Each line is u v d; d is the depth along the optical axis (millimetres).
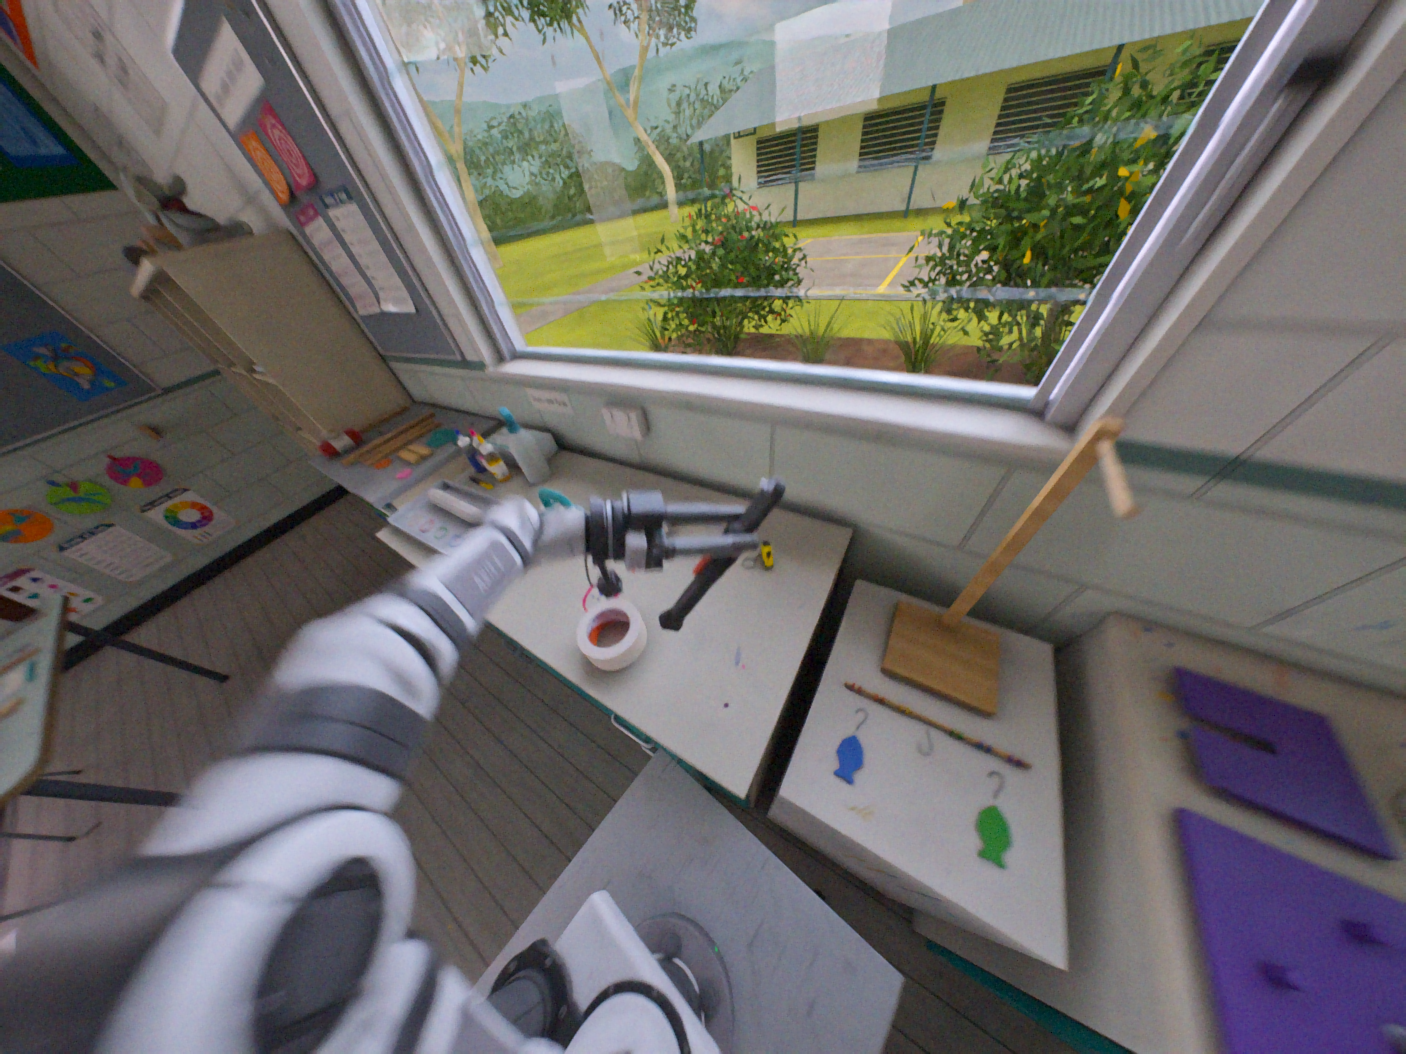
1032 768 487
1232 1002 288
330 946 85
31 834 1156
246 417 2205
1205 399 354
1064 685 627
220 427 2122
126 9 784
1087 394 435
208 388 2034
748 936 433
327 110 692
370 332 1310
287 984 75
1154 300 354
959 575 688
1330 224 253
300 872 85
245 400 2179
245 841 83
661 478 937
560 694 1384
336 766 110
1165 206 323
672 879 482
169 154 1198
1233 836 357
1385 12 205
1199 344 332
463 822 1119
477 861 1042
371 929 96
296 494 2535
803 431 655
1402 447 303
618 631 635
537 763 1218
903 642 627
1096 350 404
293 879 83
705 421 765
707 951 400
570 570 755
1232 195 289
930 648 612
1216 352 329
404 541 916
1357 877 332
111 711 1622
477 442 997
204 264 997
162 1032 59
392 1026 102
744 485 840
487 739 1298
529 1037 262
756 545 379
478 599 213
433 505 1009
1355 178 236
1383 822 354
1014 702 548
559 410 1024
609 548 332
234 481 2244
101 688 1737
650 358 812
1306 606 421
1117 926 386
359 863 97
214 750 1406
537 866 1017
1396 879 327
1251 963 300
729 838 506
